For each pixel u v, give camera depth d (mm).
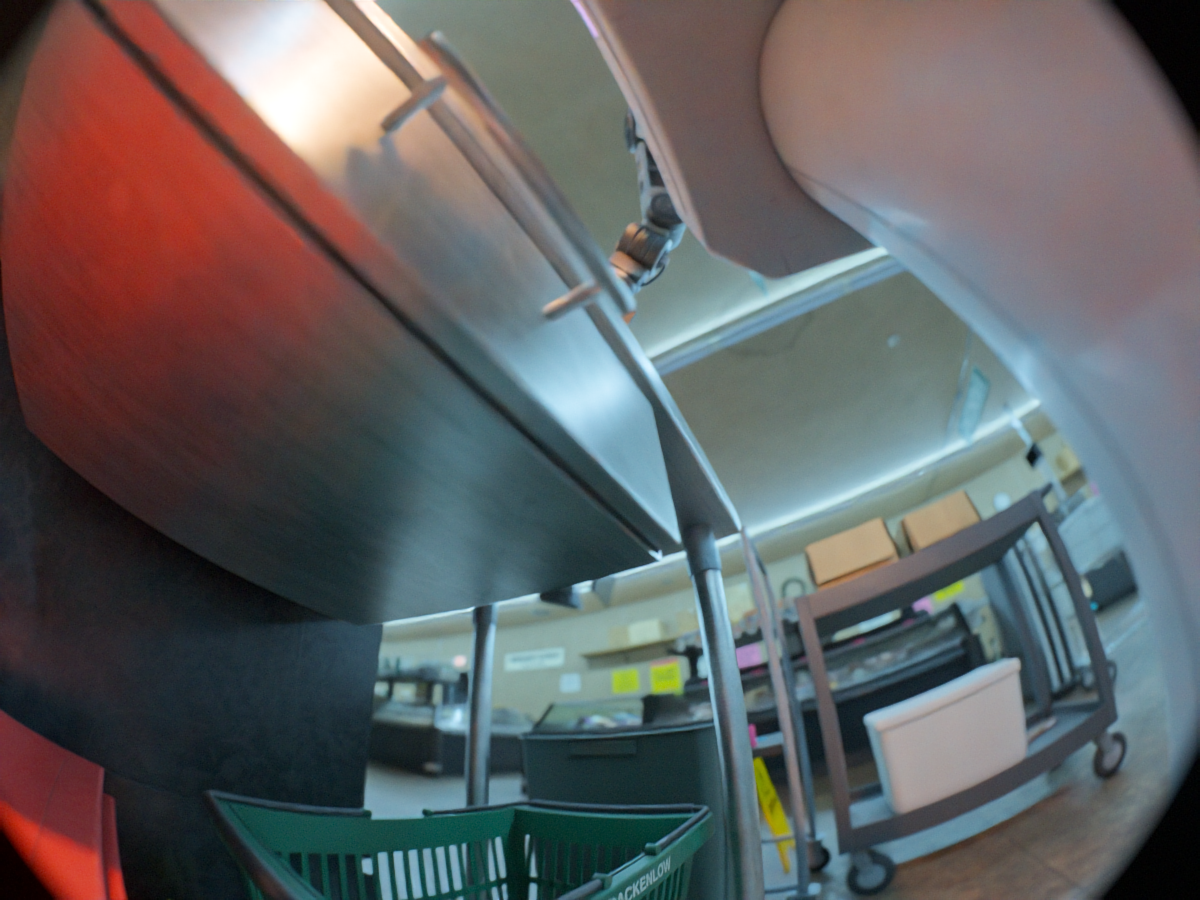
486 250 173
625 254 600
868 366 3258
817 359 3212
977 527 695
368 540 246
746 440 4047
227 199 80
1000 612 1455
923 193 81
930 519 825
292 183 87
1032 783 351
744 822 292
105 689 170
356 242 107
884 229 122
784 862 668
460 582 301
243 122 68
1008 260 58
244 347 124
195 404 143
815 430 3959
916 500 5472
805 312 2843
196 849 148
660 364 3147
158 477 190
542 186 154
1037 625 1038
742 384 3443
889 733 624
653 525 249
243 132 70
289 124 78
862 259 2433
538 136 1902
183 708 248
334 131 97
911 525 853
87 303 86
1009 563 1340
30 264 55
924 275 116
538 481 197
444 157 170
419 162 144
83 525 217
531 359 171
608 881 163
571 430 181
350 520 226
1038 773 266
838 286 2539
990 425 3994
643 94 158
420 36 1351
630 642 7123
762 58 132
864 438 4099
